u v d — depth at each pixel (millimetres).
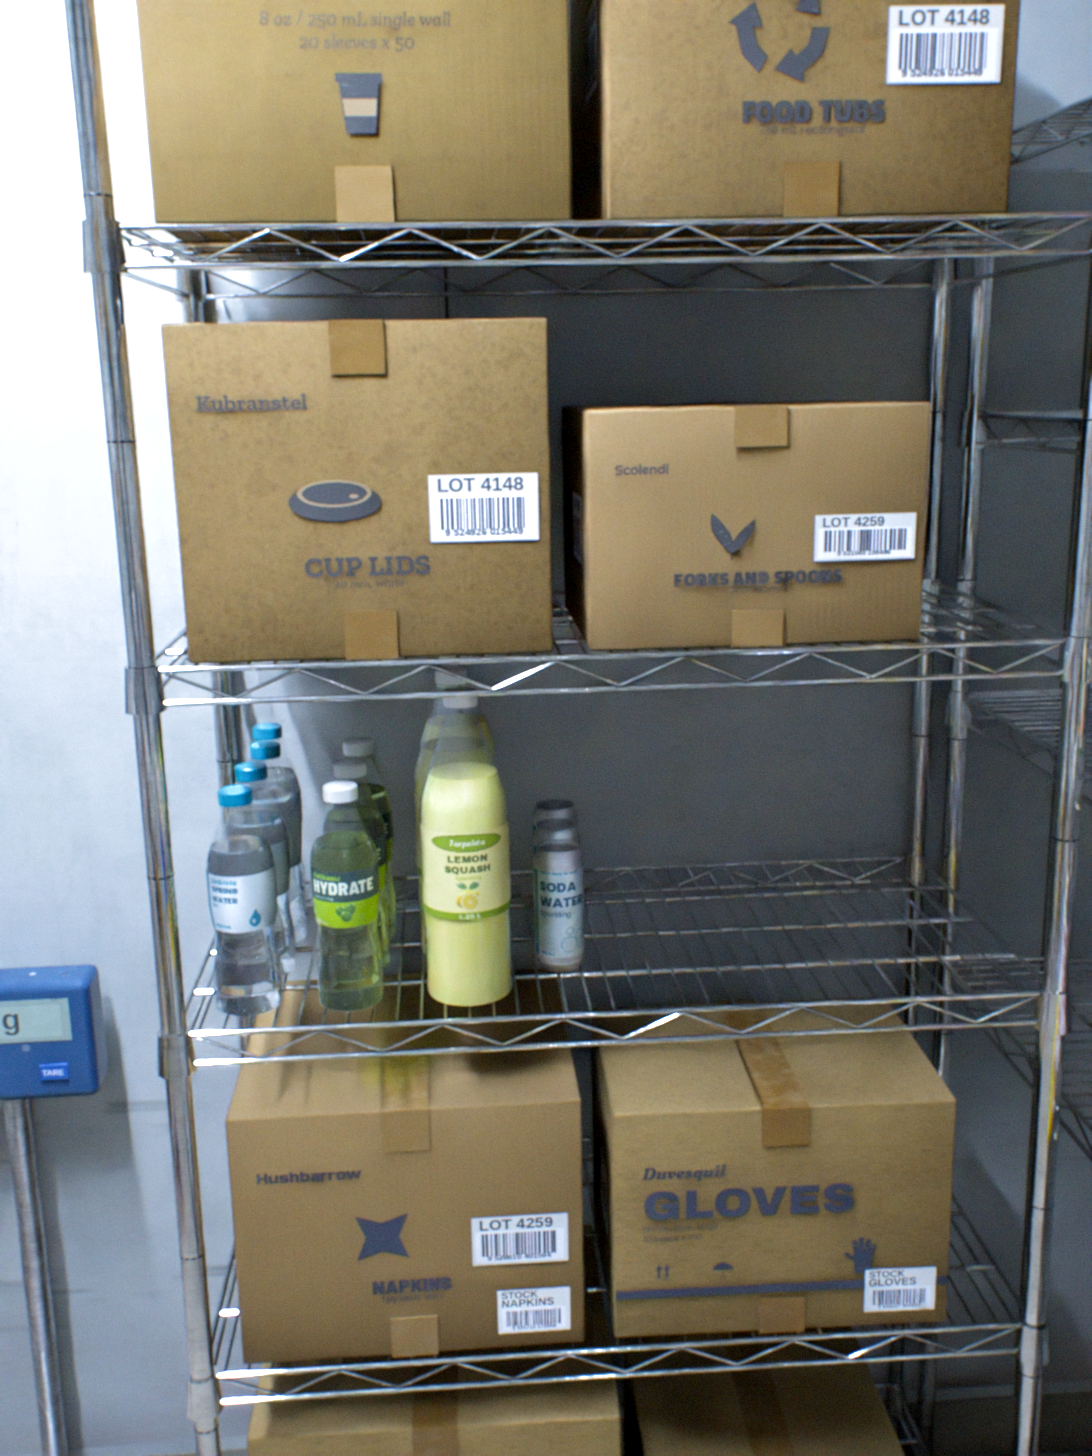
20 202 1598
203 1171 1896
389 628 1302
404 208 1220
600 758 1801
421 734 1777
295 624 1297
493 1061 1516
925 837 1828
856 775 1832
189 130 1191
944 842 1812
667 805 1822
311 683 1751
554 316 1669
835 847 1853
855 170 1239
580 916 1484
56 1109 1860
